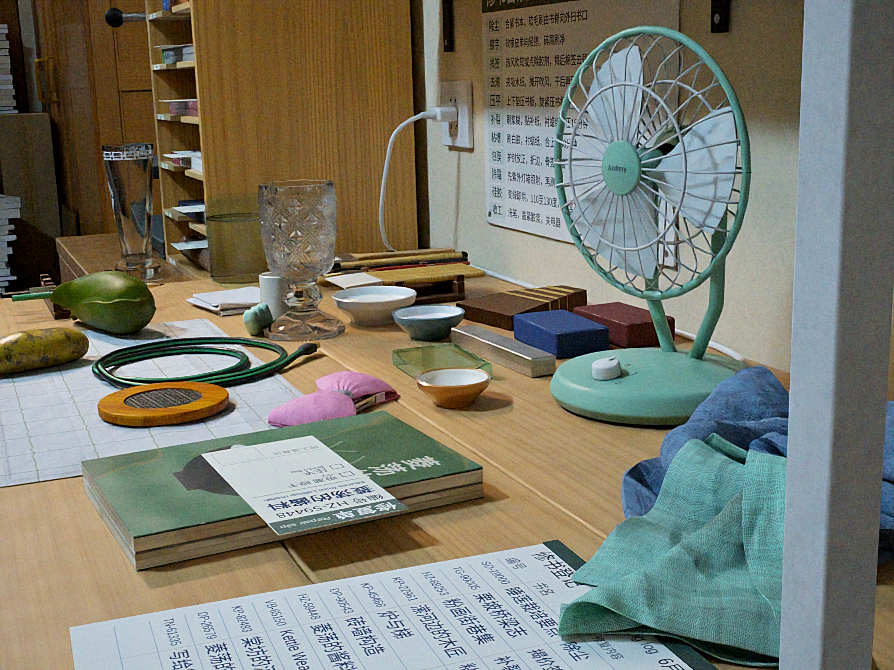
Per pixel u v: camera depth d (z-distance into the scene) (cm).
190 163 167.9
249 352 110.6
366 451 74.4
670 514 63.7
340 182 162.1
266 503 65.6
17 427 88.4
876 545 37.6
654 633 51.5
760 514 59.3
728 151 80.3
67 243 213.9
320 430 79.1
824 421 36.3
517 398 92.9
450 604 55.6
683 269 111.9
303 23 155.8
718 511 62.3
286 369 104.2
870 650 38.5
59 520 69.7
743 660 50.6
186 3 152.5
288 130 157.8
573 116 126.8
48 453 82.1
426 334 113.3
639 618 51.2
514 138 140.2
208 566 62.4
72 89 369.6
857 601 37.8
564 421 86.4
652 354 92.2
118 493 68.1
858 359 35.8
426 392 90.3
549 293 124.1
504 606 55.2
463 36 151.3
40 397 96.7
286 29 155.1
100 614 57.2
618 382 86.3
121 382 98.0
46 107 469.7
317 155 160.1
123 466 72.9
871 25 33.6
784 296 98.8
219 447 76.1
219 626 54.0
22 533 67.8
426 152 167.0
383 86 161.9
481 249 153.6
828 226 35.1
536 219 137.4
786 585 38.9
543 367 99.1
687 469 64.0
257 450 75.0
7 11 470.7
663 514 63.9
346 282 131.1
